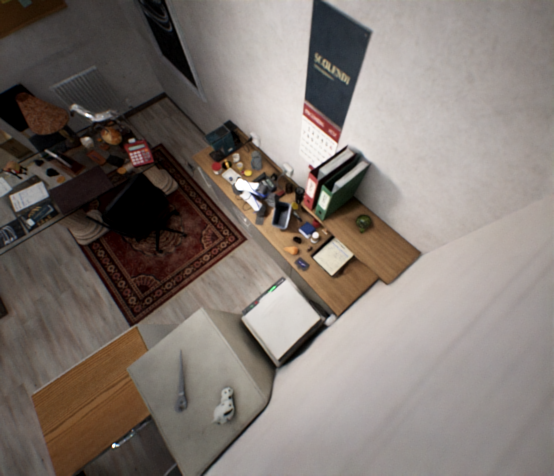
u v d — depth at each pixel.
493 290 0.514
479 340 0.414
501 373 0.329
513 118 0.693
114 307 2.623
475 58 0.673
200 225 2.943
